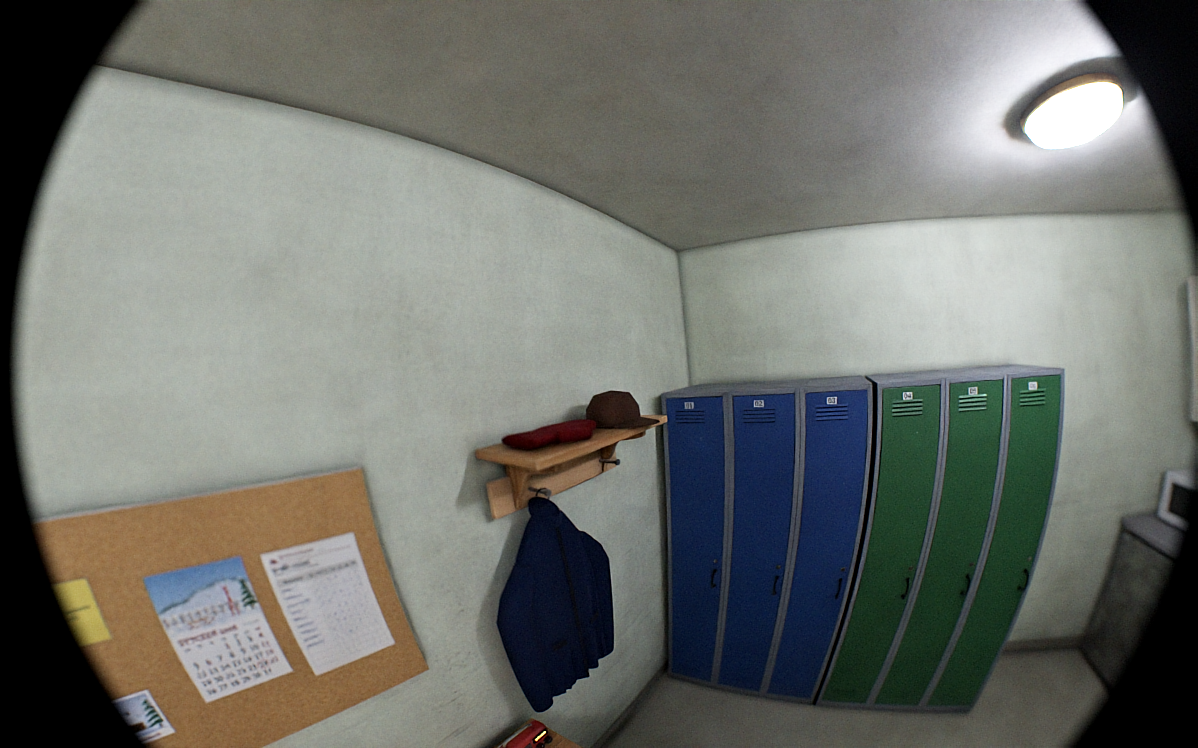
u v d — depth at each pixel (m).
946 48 0.294
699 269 1.921
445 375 0.790
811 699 1.093
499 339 0.935
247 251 0.388
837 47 0.406
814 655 1.128
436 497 0.733
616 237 1.453
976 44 0.248
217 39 0.170
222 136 0.292
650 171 1.046
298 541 0.422
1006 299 0.947
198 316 0.314
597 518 1.233
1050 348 0.797
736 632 1.369
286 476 0.446
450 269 0.807
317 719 0.308
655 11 0.396
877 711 0.871
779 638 1.241
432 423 0.750
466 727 0.609
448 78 0.507
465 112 0.636
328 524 0.483
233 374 0.375
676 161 0.980
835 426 1.162
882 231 1.329
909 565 0.935
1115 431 0.529
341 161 0.532
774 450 1.304
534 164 0.943
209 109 0.252
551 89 0.612
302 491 0.452
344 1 0.238
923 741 0.582
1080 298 0.660
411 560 0.645
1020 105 0.321
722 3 0.362
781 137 0.793
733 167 1.003
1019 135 0.412
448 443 0.781
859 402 1.106
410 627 0.593
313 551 0.441
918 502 0.945
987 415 0.782
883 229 1.324
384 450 0.640
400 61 0.415
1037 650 0.606
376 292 0.642
